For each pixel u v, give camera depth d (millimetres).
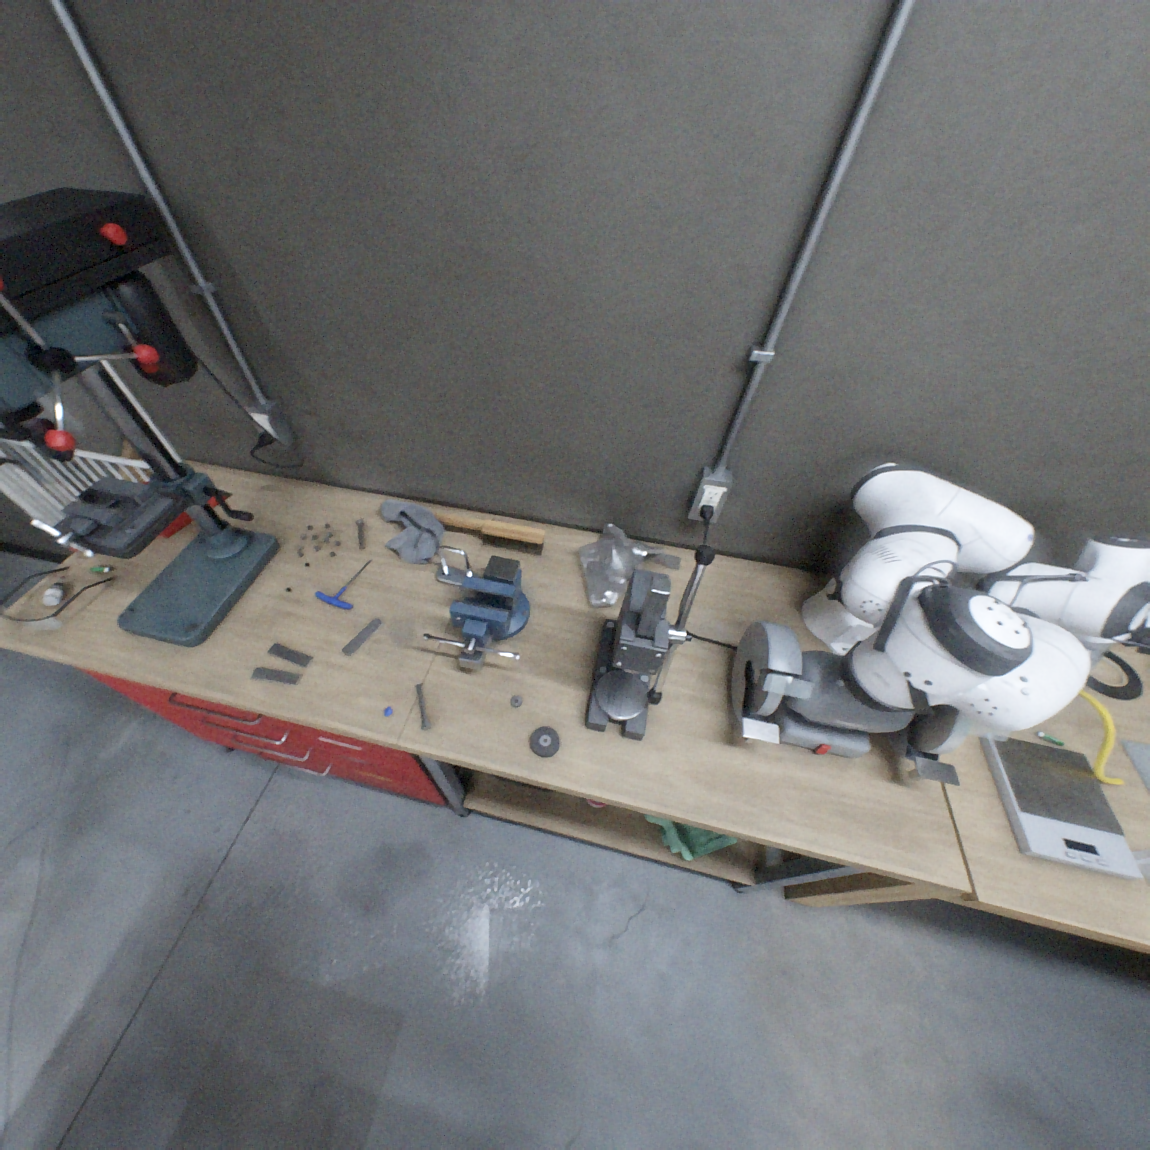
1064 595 711
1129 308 629
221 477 1327
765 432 889
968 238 613
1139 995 1318
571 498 1140
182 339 866
